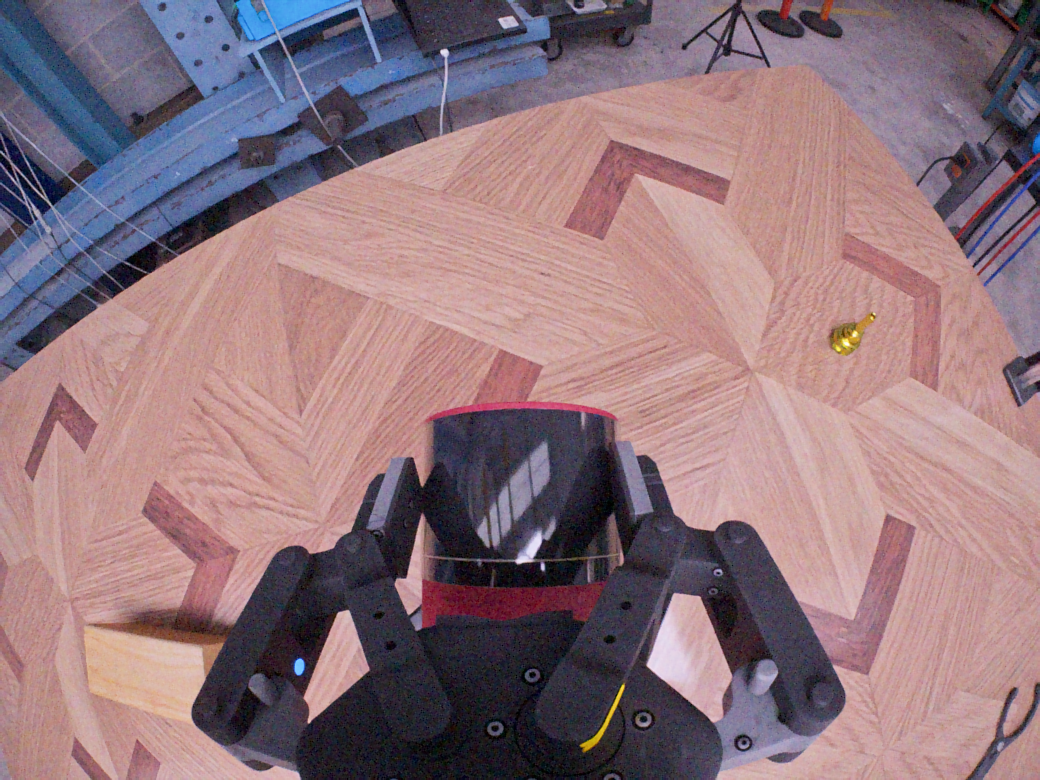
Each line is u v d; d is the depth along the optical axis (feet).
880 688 1.160
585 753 0.226
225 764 1.294
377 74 3.041
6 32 1.672
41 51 2.022
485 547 0.464
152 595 1.533
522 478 0.477
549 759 0.228
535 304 1.744
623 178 1.896
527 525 0.464
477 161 2.002
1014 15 5.796
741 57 5.339
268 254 1.973
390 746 0.240
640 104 2.044
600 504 0.497
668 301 1.696
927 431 1.422
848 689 1.185
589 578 0.466
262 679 0.278
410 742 0.224
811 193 1.800
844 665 1.218
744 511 1.439
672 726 0.234
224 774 1.279
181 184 3.371
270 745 0.252
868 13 5.874
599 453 0.512
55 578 1.589
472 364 1.696
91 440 1.795
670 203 1.834
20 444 1.862
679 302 1.691
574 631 0.309
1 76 2.348
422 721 0.232
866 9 5.933
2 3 1.397
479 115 5.244
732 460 1.496
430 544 0.509
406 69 3.090
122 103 3.653
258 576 1.529
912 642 1.190
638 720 0.241
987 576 1.196
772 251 1.723
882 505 1.371
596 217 1.842
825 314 1.617
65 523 1.674
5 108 2.681
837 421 1.488
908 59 5.343
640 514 0.407
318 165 5.103
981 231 4.135
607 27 5.044
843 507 1.393
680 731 0.230
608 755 0.225
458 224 1.896
